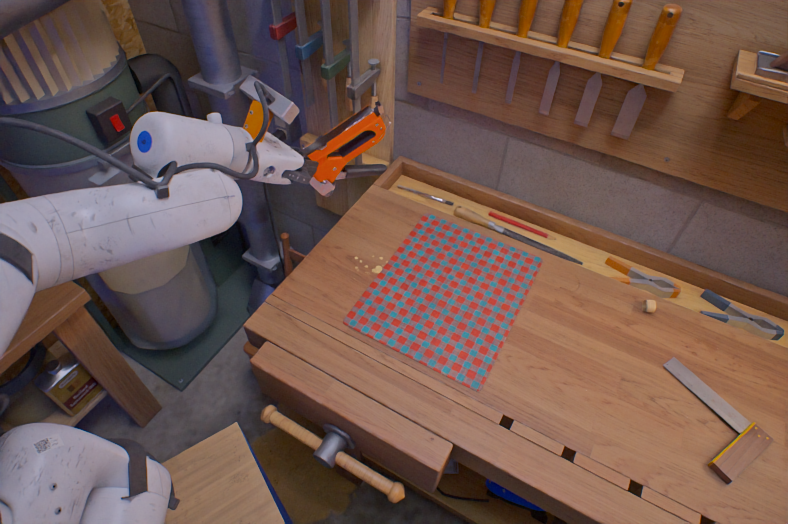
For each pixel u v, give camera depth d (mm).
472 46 973
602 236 1100
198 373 1769
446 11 913
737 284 1004
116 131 1099
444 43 968
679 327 930
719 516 704
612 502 717
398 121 1222
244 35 1298
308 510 1471
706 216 969
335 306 956
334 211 1574
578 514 717
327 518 1457
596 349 896
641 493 727
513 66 926
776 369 870
